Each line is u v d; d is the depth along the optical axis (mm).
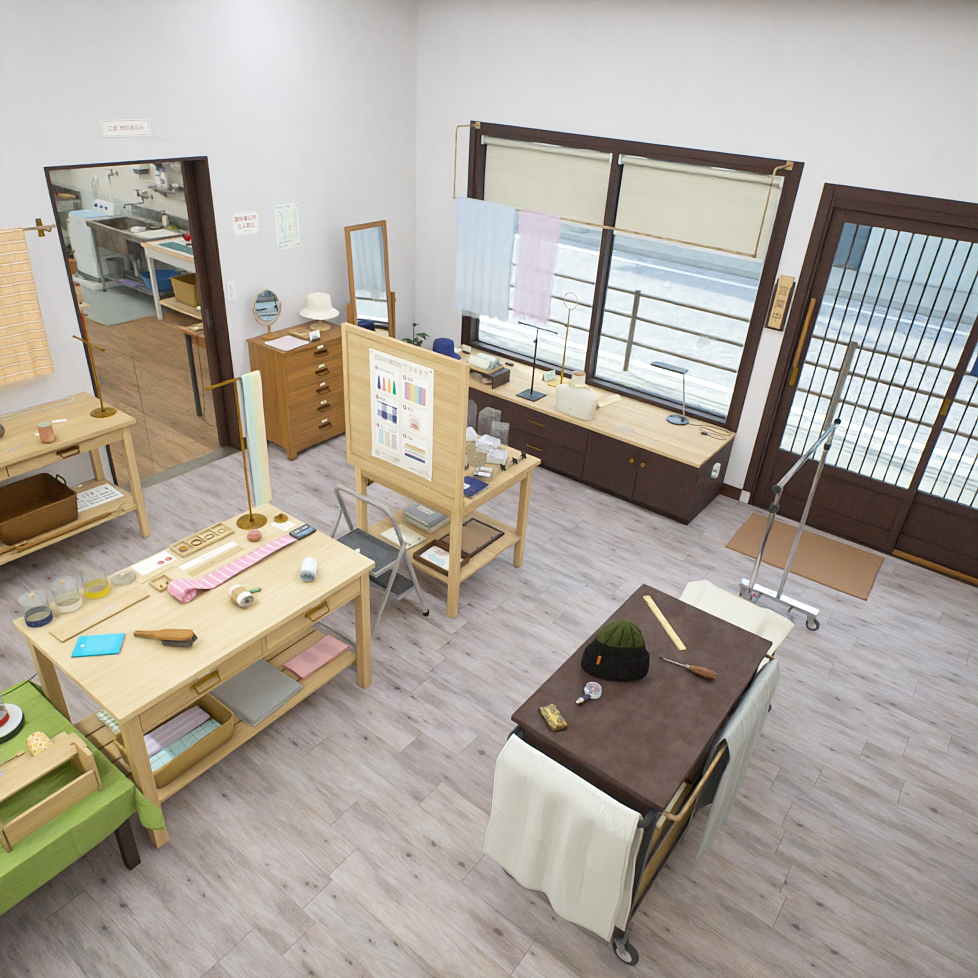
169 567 3211
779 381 4945
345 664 3572
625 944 2580
